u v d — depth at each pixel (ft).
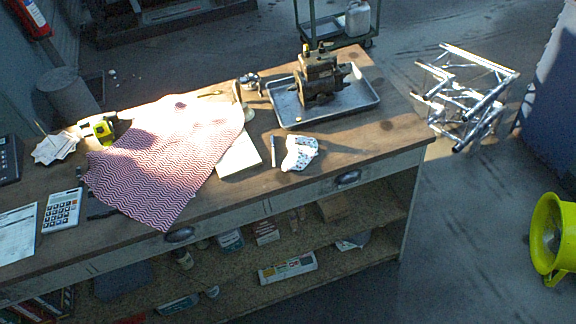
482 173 7.681
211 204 3.967
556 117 7.066
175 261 5.390
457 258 6.587
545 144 7.509
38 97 9.126
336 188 4.479
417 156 4.564
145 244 4.053
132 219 3.943
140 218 3.931
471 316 5.959
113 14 13.739
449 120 8.354
